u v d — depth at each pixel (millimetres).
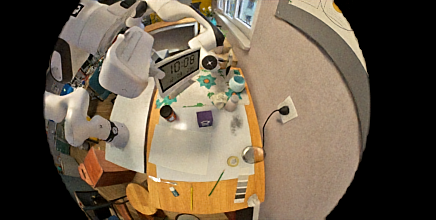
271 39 304
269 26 281
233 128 456
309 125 174
